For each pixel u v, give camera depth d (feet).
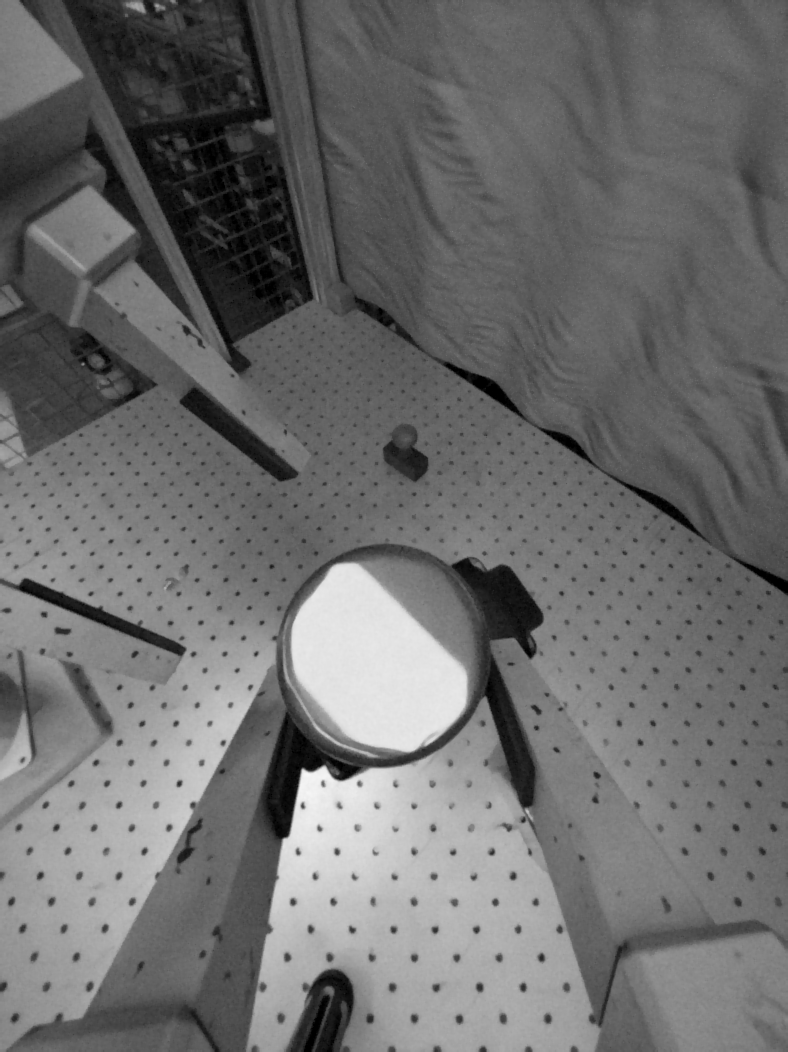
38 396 5.683
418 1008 1.088
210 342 2.067
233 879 0.166
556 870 0.196
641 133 1.085
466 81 1.314
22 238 0.245
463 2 1.186
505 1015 1.097
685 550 1.716
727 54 0.918
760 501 1.474
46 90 0.217
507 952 1.139
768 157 0.966
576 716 1.419
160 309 0.287
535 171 1.389
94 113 1.321
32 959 1.139
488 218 1.579
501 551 1.716
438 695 0.212
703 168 1.075
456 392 2.149
